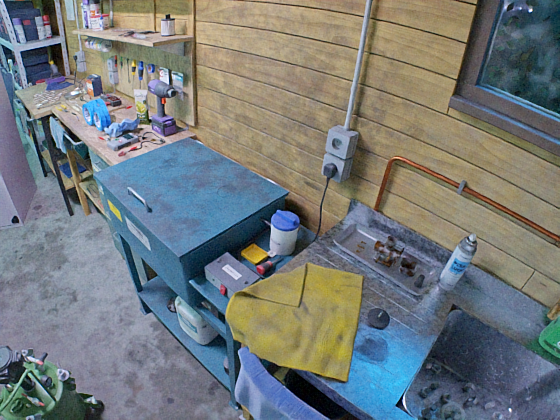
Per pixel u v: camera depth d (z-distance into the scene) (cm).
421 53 72.9
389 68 80.6
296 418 66.5
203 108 142.0
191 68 131.8
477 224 81.8
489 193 76.1
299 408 66.3
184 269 94.5
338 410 119.2
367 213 104.1
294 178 122.9
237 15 105.8
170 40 116.8
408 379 64.6
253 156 133.1
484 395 81.6
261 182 121.2
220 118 137.0
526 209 70.2
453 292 85.7
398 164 92.5
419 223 94.9
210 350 140.7
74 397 109.6
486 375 81.1
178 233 95.8
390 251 90.2
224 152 145.2
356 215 107.6
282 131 116.8
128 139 138.2
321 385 64.7
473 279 86.5
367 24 76.7
